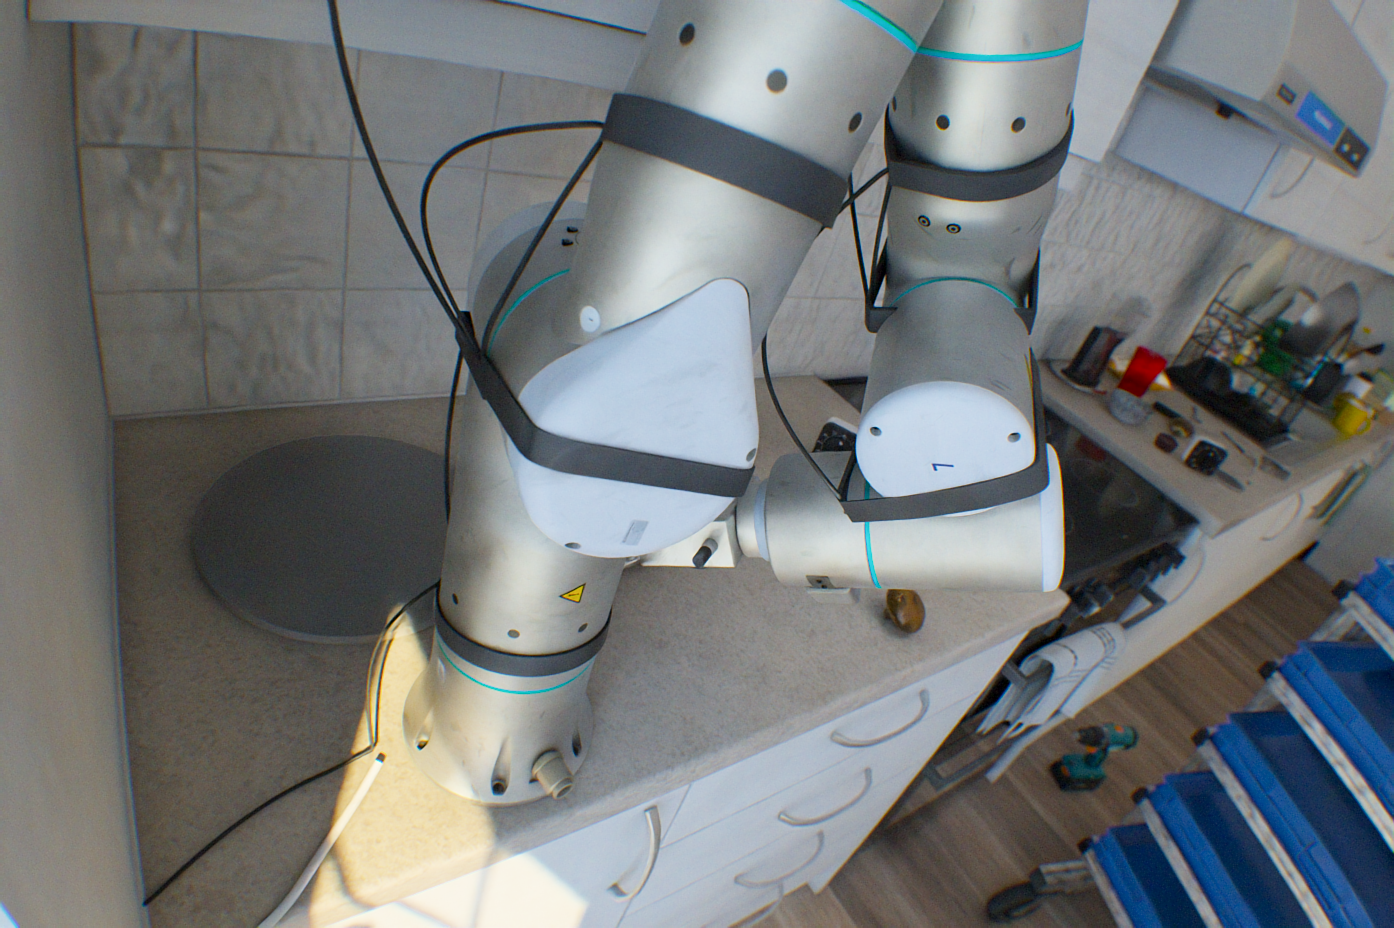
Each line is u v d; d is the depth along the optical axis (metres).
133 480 0.716
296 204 0.756
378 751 0.577
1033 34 0.351
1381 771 0.956
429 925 0.624
